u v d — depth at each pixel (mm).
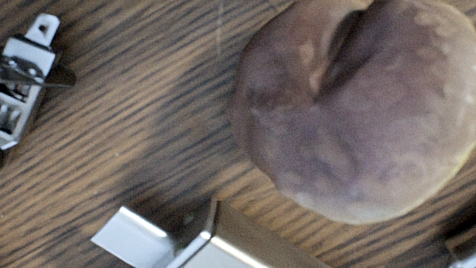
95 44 129
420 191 92
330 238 139
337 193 97
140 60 129
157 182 136
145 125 133
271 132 104
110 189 136
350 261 140
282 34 108
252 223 133
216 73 130
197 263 109
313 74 103
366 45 98
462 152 89
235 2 127
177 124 133
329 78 101
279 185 107
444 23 90
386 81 90
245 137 117
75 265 141
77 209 137
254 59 112
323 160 97
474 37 90
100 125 133
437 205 137
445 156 89
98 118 132
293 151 102
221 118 132
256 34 118
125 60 129
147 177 136
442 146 88
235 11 127
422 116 87
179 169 135
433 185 91
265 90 108
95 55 129
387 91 90
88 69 130
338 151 95
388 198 93
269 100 105
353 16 108
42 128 133
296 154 101
